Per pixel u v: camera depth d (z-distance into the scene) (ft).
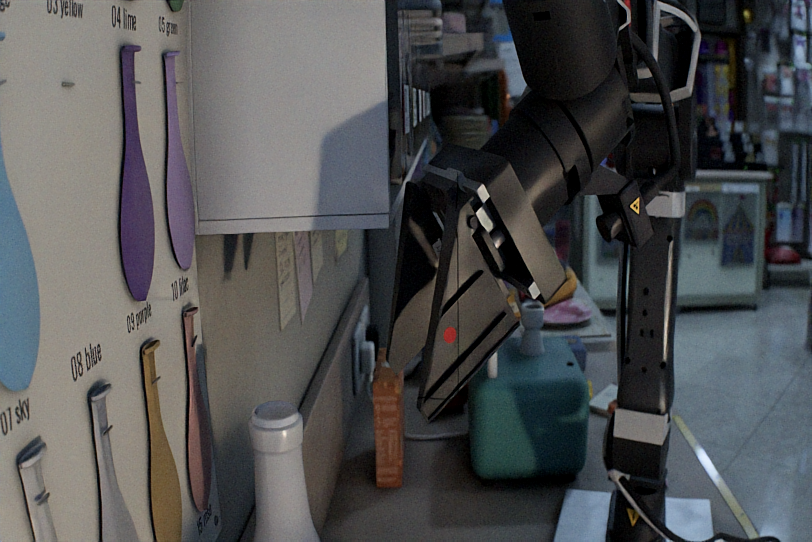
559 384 2.933
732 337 14.424
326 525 2.807
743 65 19.121
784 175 18.397
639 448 2.229
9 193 0.768
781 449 9.404
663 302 2.167
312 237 3.025
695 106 2.125
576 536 2.526
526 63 1.251
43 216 0.877
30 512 0.790
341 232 3.875
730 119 18.684
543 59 1.204
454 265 1.240
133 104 1.149
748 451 9.533
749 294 16.068
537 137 1.297
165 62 1.306
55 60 0.896
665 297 2.171
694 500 2.645
